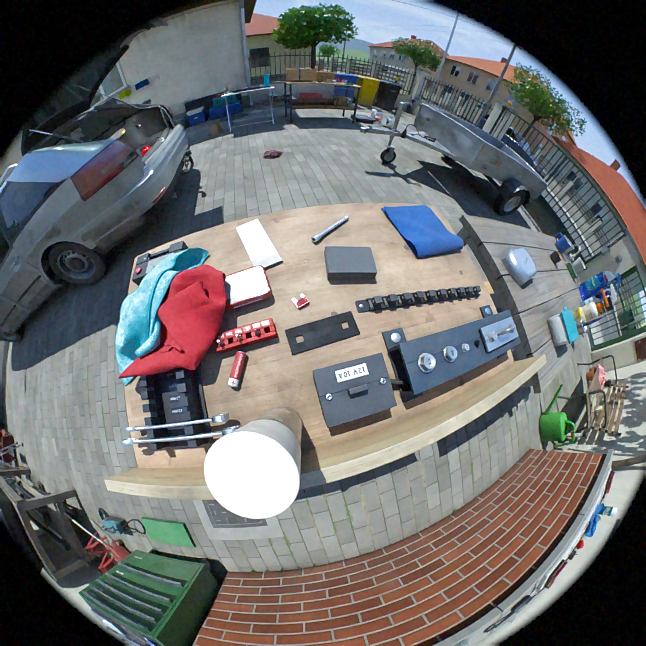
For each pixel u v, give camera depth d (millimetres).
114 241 970
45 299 903
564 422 745
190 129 2250
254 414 256
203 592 412
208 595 417
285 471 85
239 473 83
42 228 418
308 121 2163
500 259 420
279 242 334
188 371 245
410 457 968
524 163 1243
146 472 194
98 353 1038
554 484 438
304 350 280
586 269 1124
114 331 1093
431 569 469
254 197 1463
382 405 229
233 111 2329
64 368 966
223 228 342
